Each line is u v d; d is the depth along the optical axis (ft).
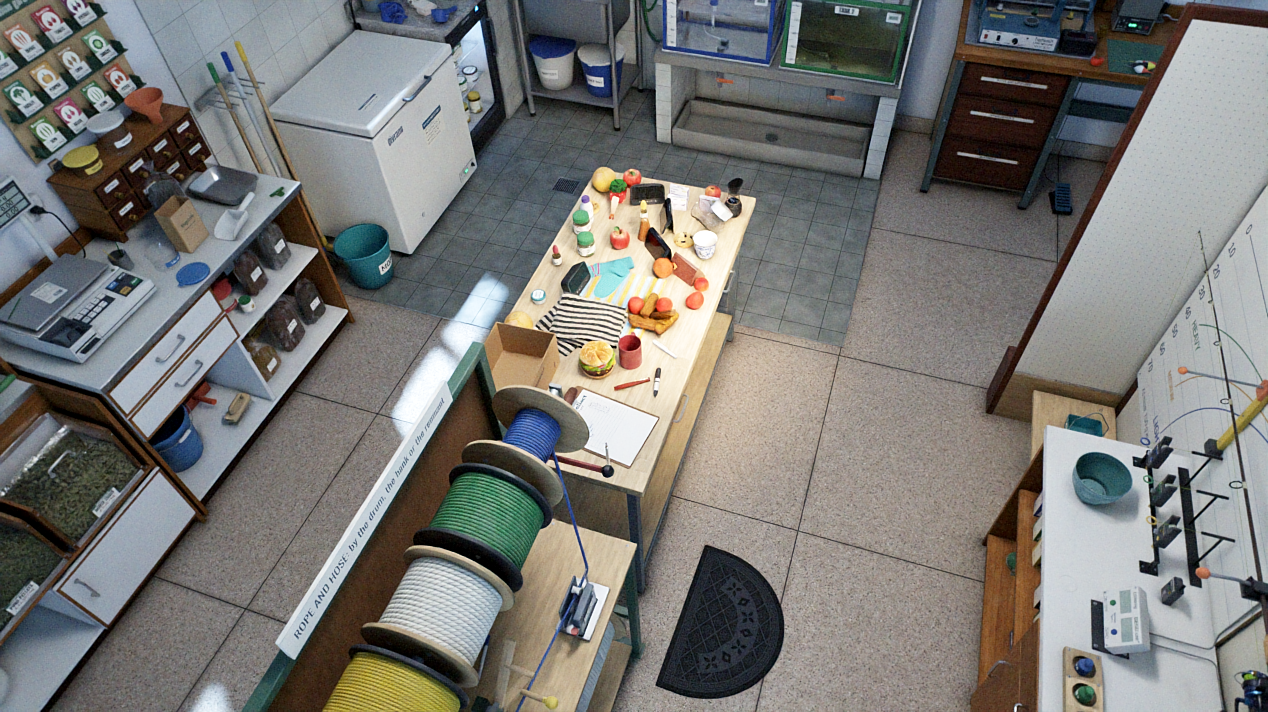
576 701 6.936
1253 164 8.223
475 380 6.370
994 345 13.014
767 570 10.604
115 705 9.707
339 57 14.001
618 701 9.577
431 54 13.982
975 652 9.836
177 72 11.518
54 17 9.604
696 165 16.311
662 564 10.700
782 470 11.594
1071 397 11.360
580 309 9.710
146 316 9.826
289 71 13.611
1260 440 7.287
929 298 13.735
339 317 13.334
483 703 6.139
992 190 15.560
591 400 8.949
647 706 9.531
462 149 15.477
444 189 15.173
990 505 11.136
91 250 10.651
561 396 6.544
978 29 13.671
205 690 9.793
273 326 12.349
